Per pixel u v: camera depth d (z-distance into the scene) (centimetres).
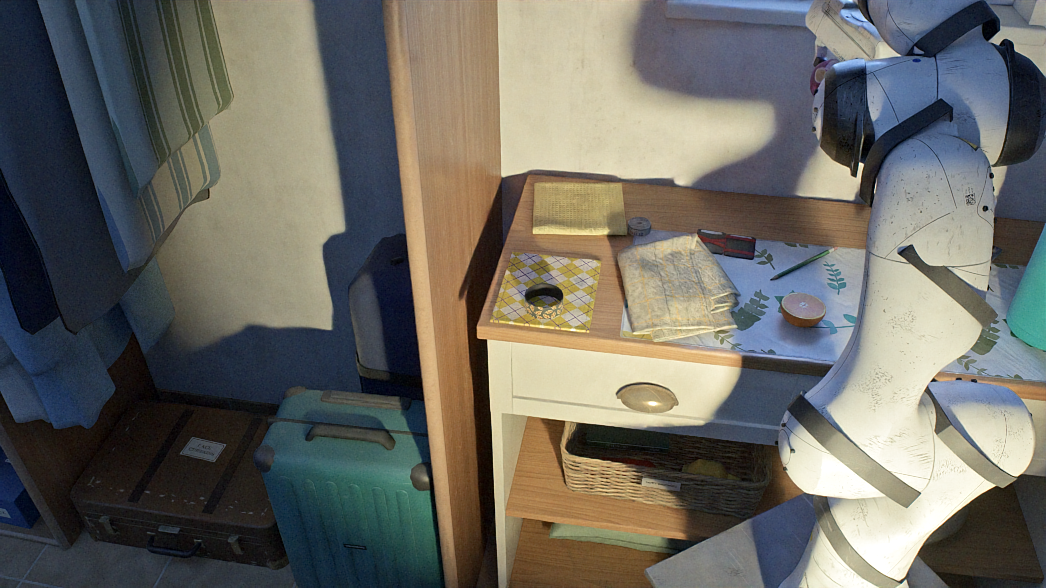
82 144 132.1
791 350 131.4
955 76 76.7
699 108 161.0
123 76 126.1
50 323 159.8
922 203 72.3
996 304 140.6
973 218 71.8
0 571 200.3
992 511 169.7
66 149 135.6
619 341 133.3
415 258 121.8
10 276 140.5
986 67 76.6
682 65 156.3
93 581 198.8
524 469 179.0
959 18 77.6
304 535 174.5
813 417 79.4
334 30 163.5
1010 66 76.1
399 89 105.6
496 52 157.5
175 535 199.8
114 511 197.6
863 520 87.5
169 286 214.1
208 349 226.3
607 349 134.3
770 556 111.1
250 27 166.0
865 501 88.5
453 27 124.1
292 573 201.5
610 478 167.8
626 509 170.8
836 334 134.5
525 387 145.2
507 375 143.0
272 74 171.7
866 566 87.7
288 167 185.3
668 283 139.9
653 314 135.2
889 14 81.2
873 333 77.8
